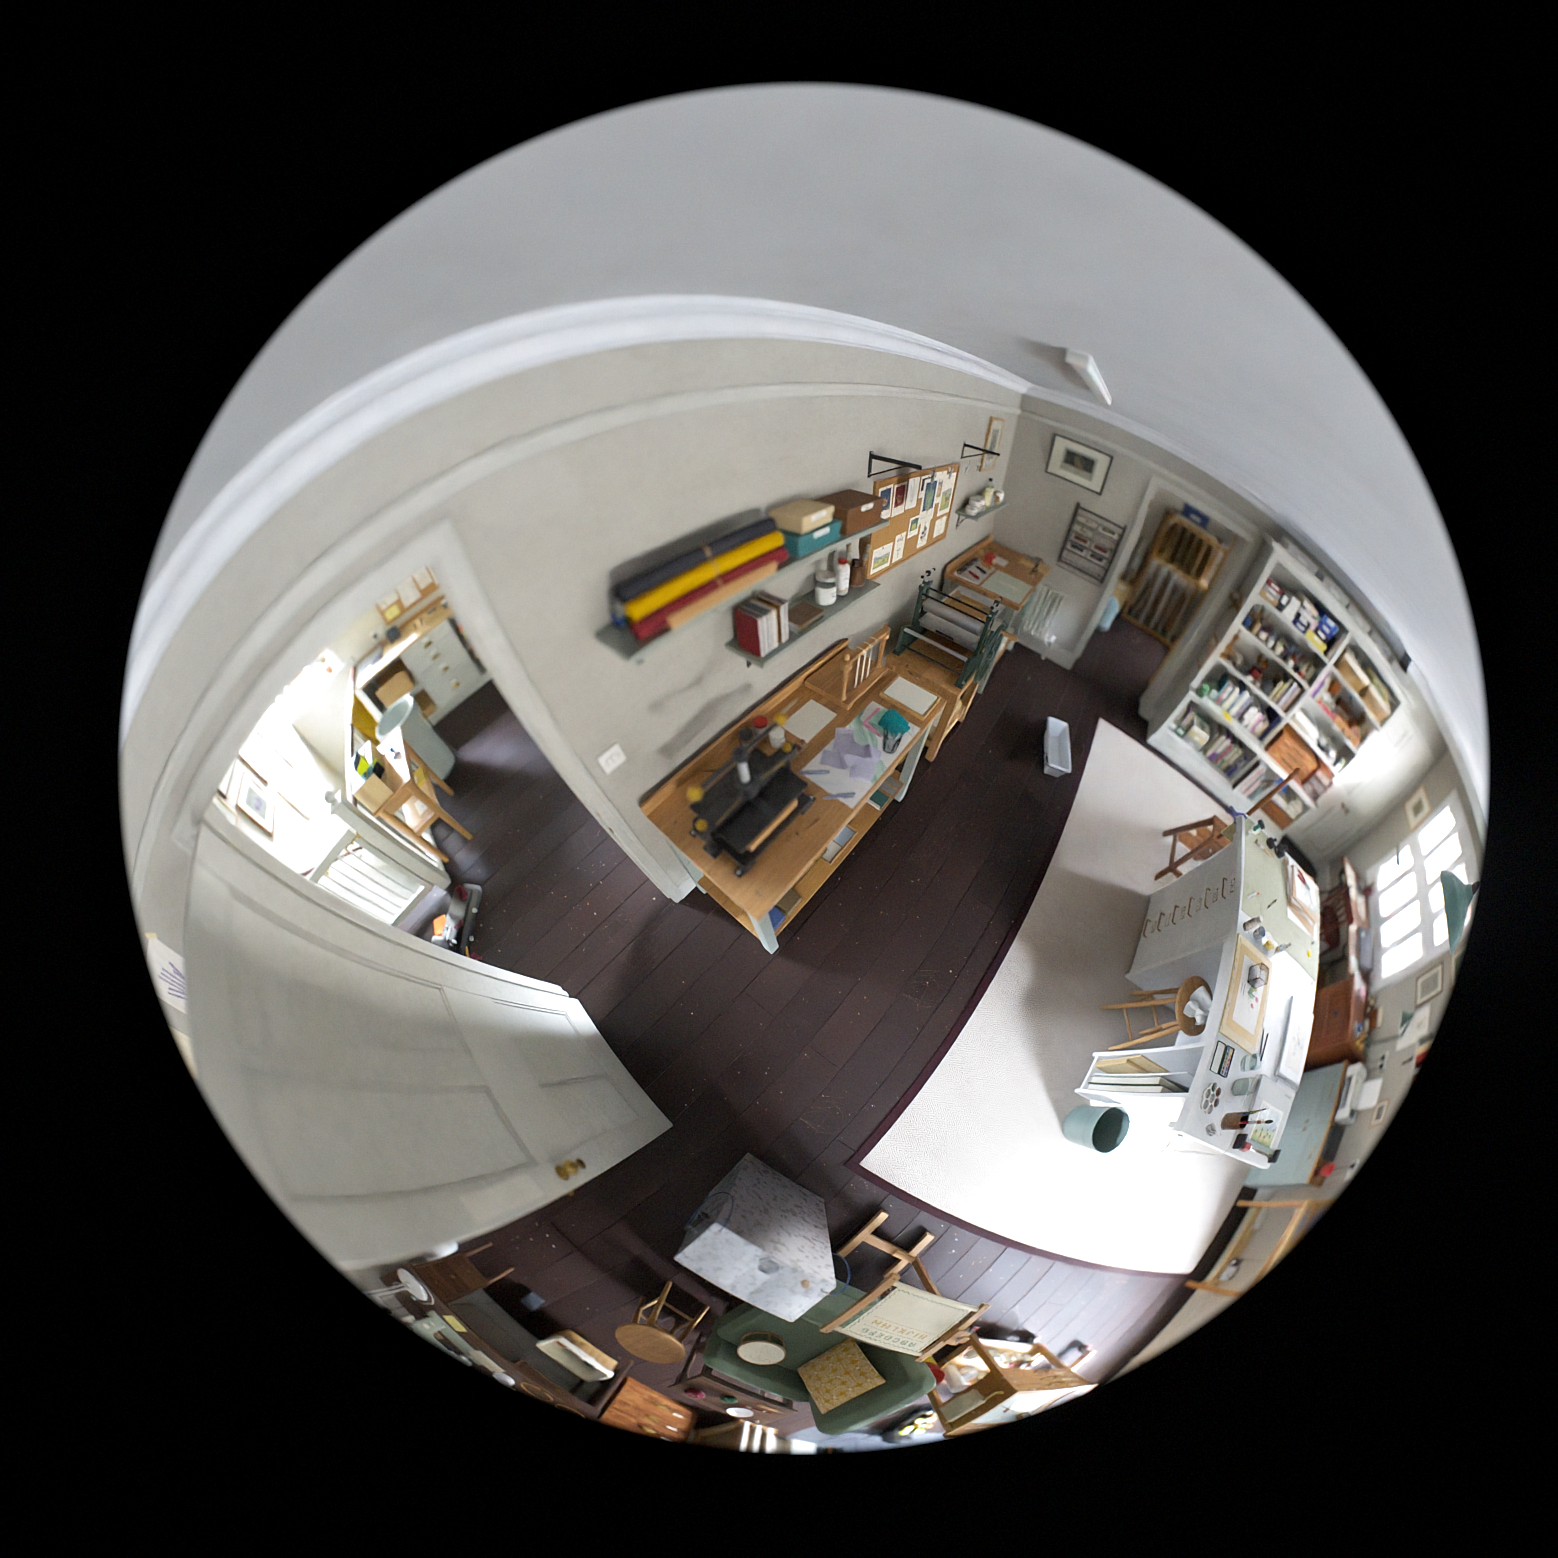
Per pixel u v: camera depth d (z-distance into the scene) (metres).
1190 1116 0.622
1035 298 0.268
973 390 1.519
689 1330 0.489
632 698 1.158
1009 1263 0.805
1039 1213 0.987
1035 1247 0.838
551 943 1.923
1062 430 1.995
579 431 0.562
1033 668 3.351
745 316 0.568
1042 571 2.764
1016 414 2.102
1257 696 2.026
